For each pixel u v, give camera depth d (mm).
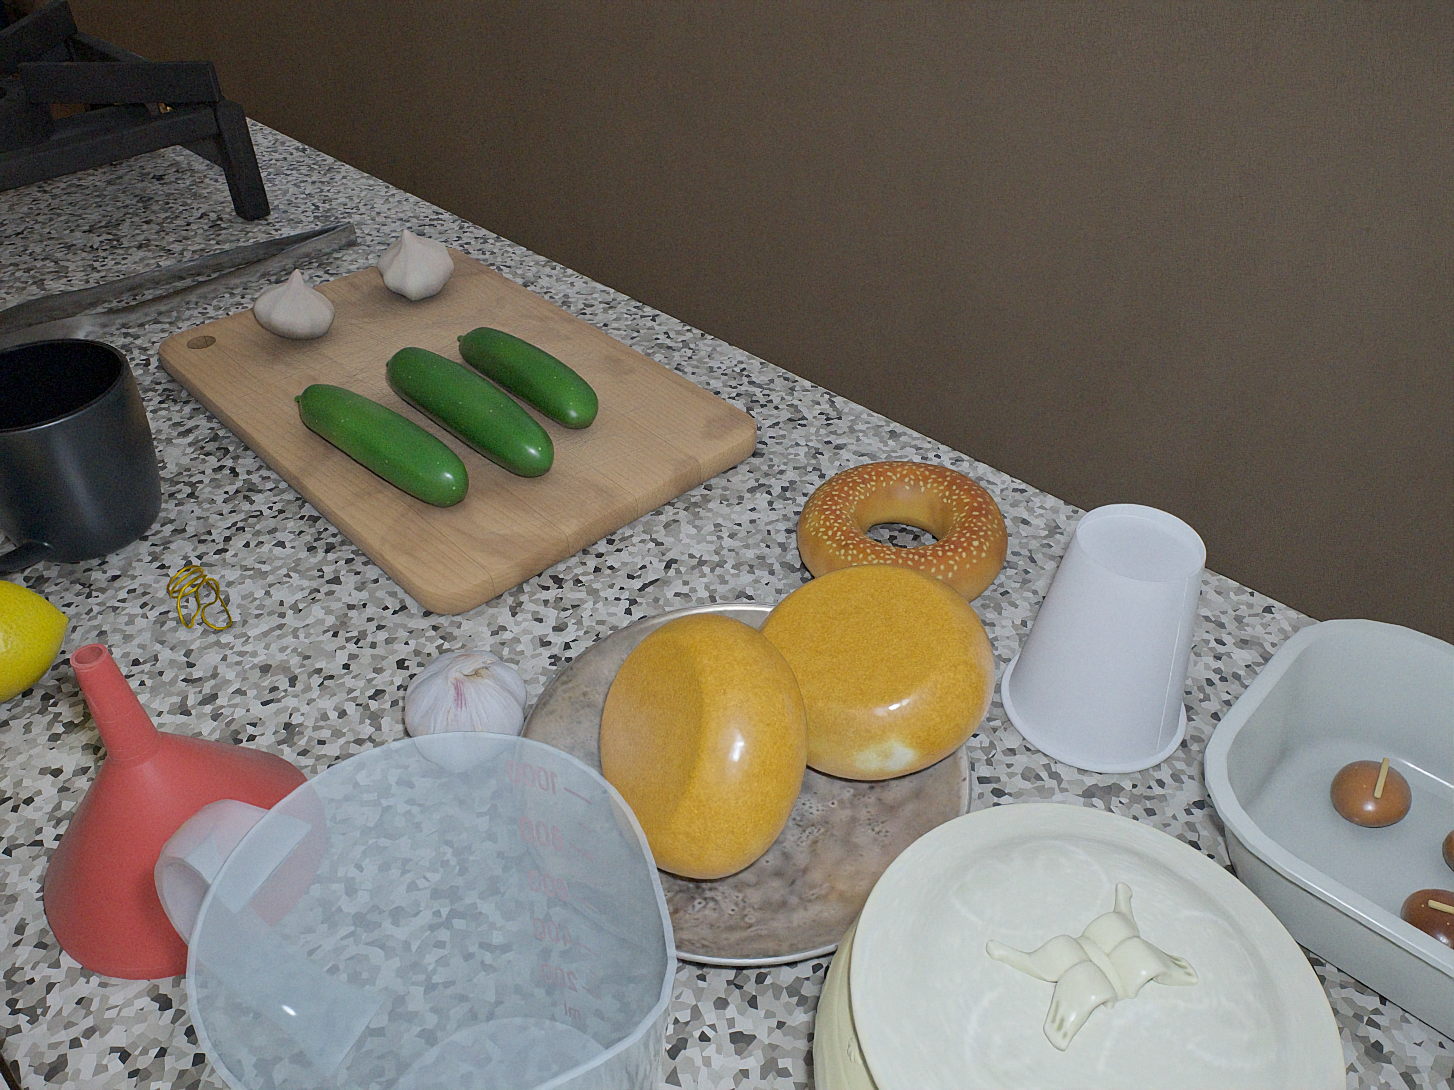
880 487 565
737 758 367
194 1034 376
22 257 840
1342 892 356
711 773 367
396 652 516
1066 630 445
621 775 409
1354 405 1495
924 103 1739
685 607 508
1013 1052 268
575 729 464
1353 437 1516
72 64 820
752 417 670
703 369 714
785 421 667
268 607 540
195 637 524
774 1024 379
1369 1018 381
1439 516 1486
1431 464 1462
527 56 2351
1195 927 294
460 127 2642
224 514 597
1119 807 449
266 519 593
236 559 568
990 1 1587
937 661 414
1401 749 459
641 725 406
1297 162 1405
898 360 2024
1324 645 449
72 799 452
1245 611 538
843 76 1820
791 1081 364
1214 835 439
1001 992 279
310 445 619
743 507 602
